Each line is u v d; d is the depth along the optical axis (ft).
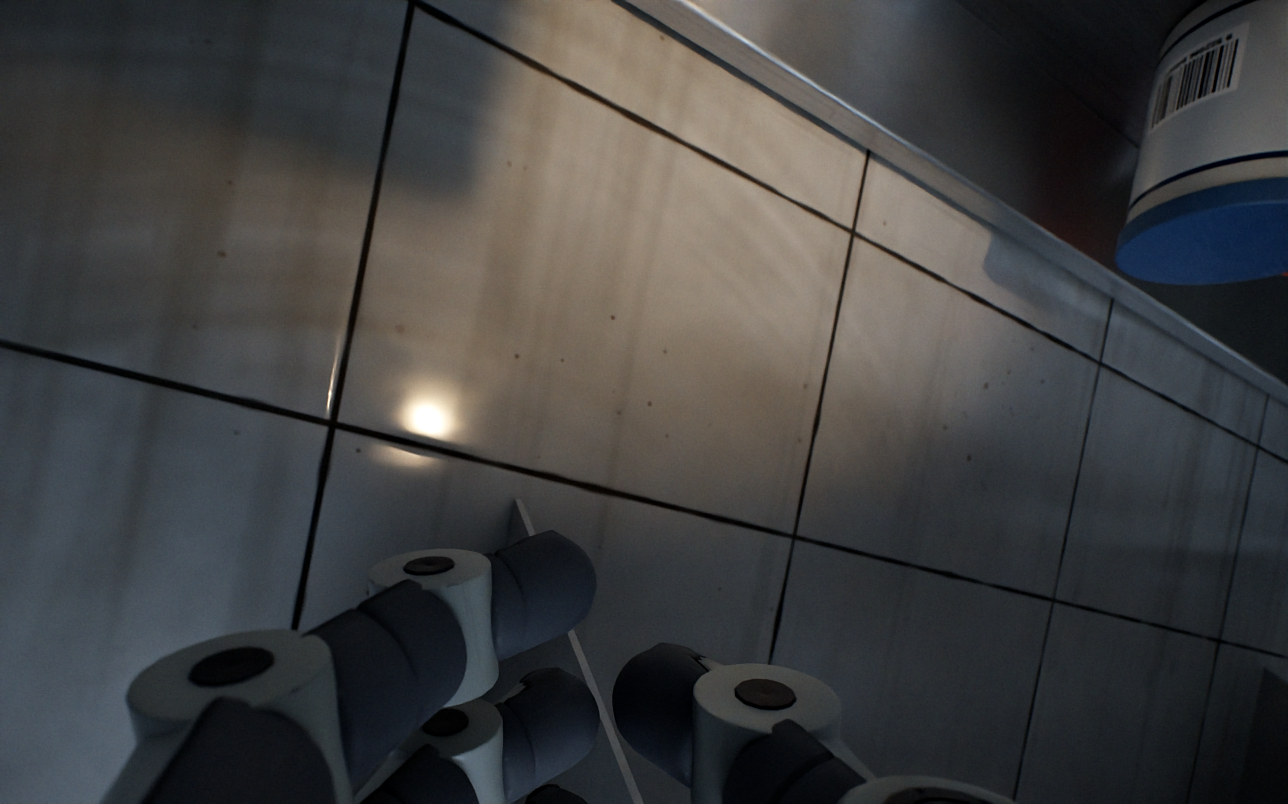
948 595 1.698
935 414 1.621
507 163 1.137
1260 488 2.322
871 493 1.556
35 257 0.887
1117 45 1.457
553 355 1.201
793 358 1.427
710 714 0.396
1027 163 1.559
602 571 1.280
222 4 0.949
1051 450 1.820
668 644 0.492
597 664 1.294
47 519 0.917
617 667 1.313
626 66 1.211
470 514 1.163
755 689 0.416
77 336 0.913
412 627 0.329
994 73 1.488
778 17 1.240
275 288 1.008
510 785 0.417
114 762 0.975
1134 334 1.933
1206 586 2.227
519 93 1.135
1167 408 2.038
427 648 0.329
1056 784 1.967
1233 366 2.103
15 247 0.878
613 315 1.243
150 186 0.933
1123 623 2.040
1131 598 2.047
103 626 0.955
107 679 0.962
